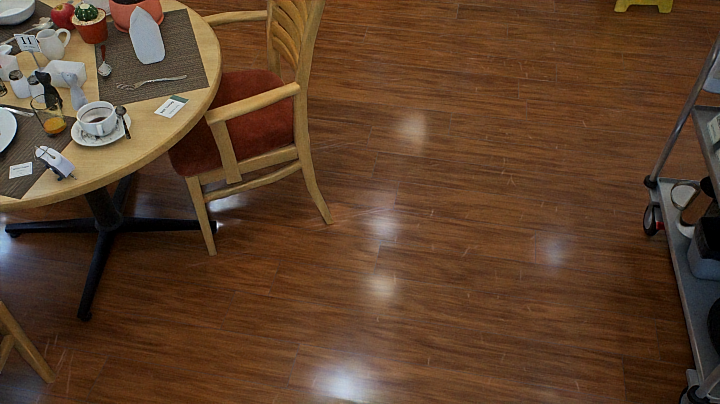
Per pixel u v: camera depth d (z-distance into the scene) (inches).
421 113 110.17
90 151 62.43
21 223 91.09
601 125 107.52
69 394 75.05
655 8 133.12
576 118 108.85
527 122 108.25
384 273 86.73
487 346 78.89
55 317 82.40
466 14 132.22
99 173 60.29
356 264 87.83
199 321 81.77
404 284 85.44
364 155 102.98
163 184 98.88
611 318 81.49
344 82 116.50
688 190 86.84
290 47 81.16
